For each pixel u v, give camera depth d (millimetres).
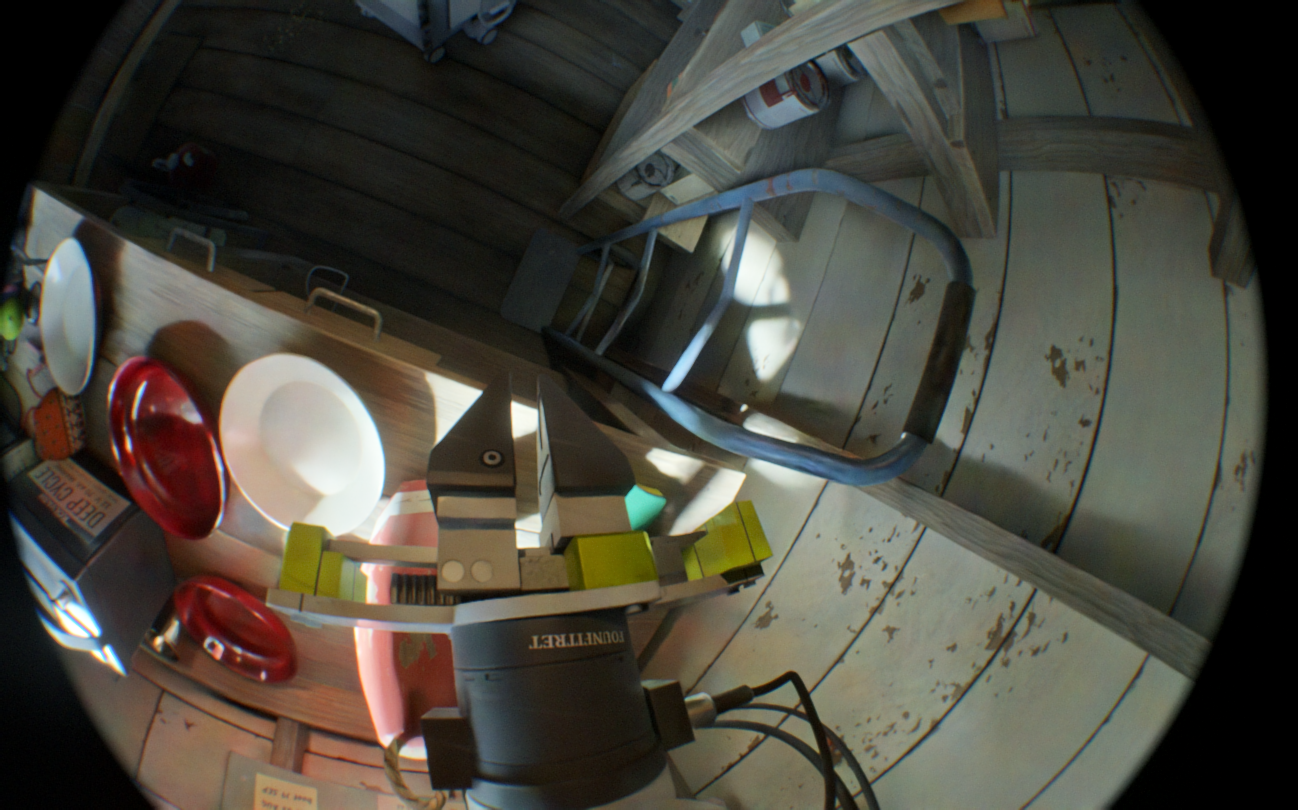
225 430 207
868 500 449
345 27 597
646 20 1019
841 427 532
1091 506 168
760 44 254
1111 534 132
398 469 330
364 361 293
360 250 899
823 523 499
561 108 1029
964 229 320
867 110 630
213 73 371
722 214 1083
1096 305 197
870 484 260
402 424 323
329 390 278
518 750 50
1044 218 268
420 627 75
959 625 263
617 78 1065
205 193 548
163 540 177
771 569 544
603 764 51
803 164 588
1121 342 161
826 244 674
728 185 556
